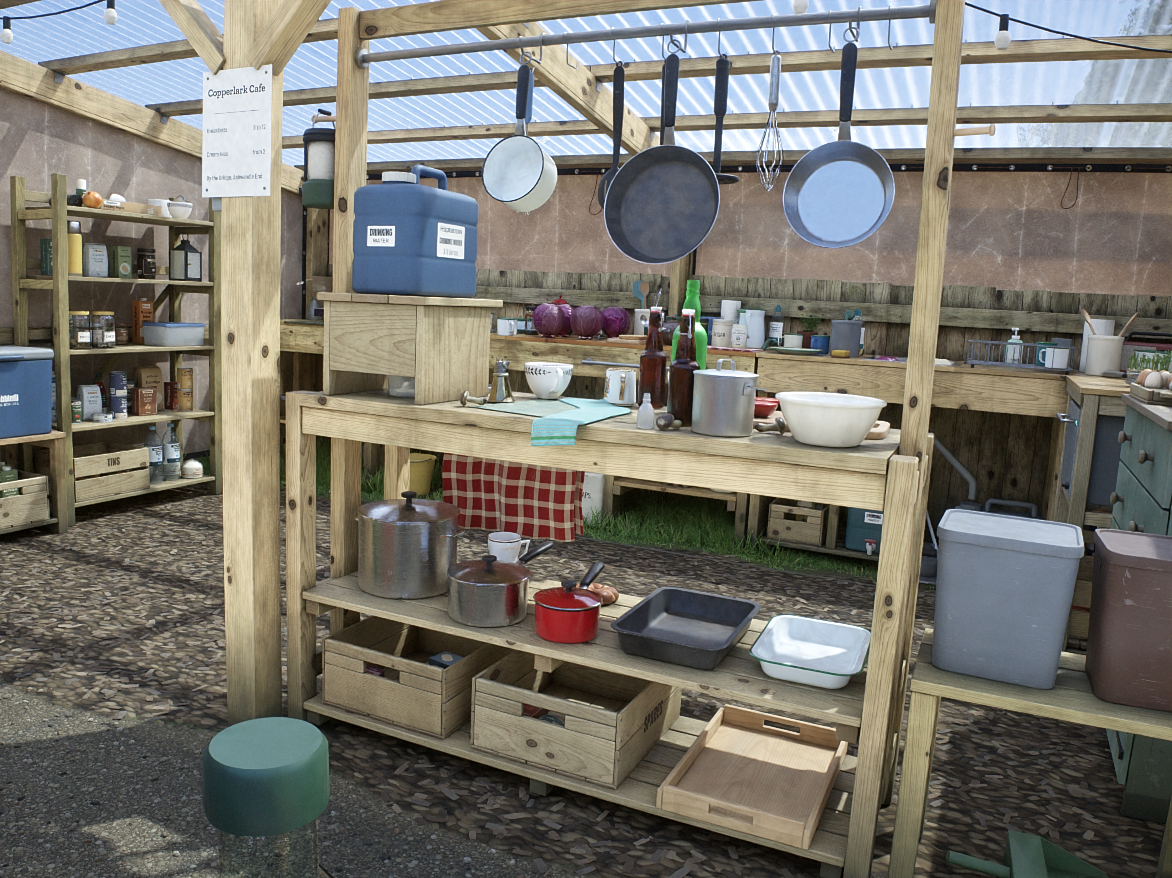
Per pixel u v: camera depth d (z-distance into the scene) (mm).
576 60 3293
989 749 2258
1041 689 1541
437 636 2497
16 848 1649
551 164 1886
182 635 2757
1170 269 3768
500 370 2057
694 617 2101
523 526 2397
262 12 1933
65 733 2102
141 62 3743
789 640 1979
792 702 1666
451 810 1889
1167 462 1858
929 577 3733
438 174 2134
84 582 3186
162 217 4173
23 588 3082
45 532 3790
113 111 4236
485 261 5214
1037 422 4048
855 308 4287
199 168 4804
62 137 4068
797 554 3961
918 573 1911
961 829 1890
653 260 1777
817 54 3088
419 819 1846
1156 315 3783
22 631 2701
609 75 3422
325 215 5598
